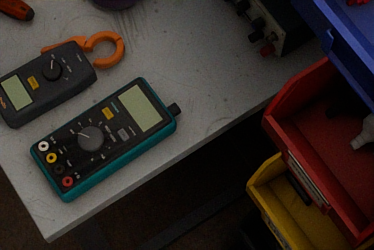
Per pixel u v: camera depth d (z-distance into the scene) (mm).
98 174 944
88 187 954
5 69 1032
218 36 1049
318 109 768
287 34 965
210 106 1012
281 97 687
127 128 958
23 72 995
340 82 763
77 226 1059
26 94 983
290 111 750
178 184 1803
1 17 1060
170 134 987
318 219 972
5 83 989
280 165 946
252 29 1052
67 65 999
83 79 993
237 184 1605
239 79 1025
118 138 953
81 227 1074
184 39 1047
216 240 1754
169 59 1037
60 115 1008
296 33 981
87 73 995
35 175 978
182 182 1804
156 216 1775
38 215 959
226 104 1013
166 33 1051
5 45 1045
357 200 735
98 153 946
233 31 1051
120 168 974
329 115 749
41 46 1044
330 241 962
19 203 1787
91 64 1034
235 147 1836
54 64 989
